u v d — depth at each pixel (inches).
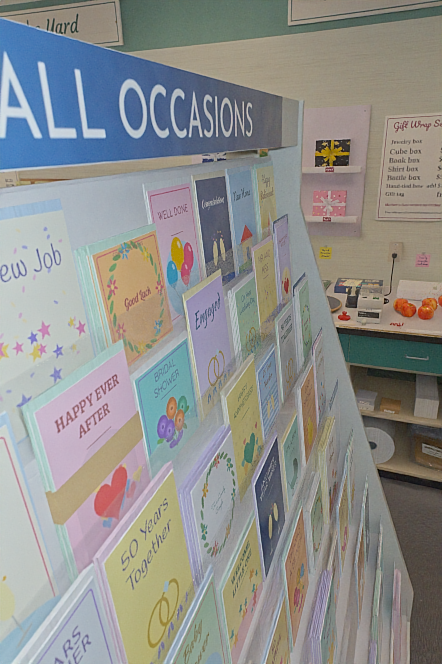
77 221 18.59
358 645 41.90
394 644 49.96
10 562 14.09
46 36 13.12
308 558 35.63
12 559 14.16
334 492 42.69
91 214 19.38
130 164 130.13
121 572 16.66
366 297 93.38
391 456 101.40
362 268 117.71
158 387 21.86
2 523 13.77
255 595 27.51
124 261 20.56
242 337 31.62
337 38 102.68
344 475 43.03
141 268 21.83
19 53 12.33
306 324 43.72
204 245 29.41
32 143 13.00
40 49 12.96
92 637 15.26
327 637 31.98
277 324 35.70
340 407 49.20
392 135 105.06
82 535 16.69
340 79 105.10
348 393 48.31
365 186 110.85
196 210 28.38
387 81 102.16
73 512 16.20
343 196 111.15
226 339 29.62
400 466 102.32
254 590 27.32
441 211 106.90
